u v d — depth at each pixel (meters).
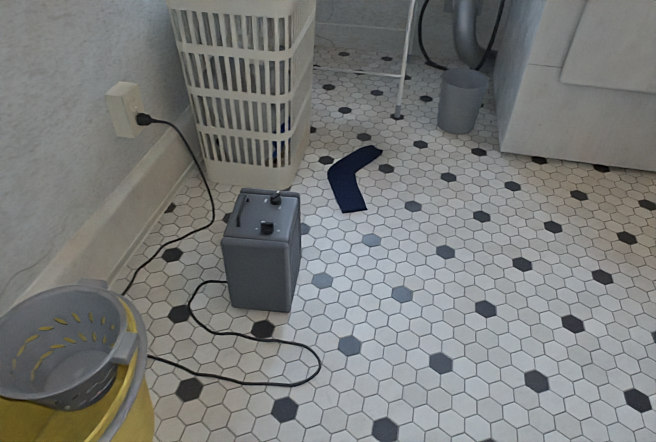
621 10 1.346
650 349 1.154
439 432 0.992
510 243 1.417
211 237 1.402
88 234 1.153
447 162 1.717
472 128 1.872
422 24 2.308
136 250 1.351
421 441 0.977
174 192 1.531
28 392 0.817
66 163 1.064
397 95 2.085
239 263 1.088
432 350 1.137
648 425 1.014
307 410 1.019
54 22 0.967
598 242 1.428
